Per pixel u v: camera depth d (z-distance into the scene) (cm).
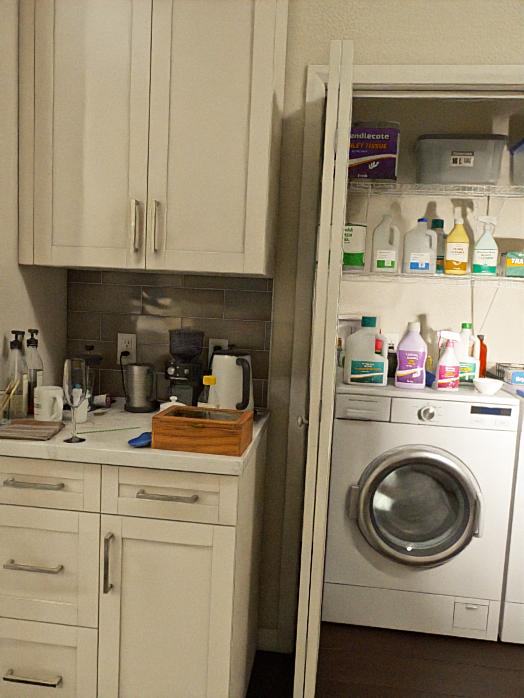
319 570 164.1
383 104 280.9
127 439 152.4
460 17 182.5
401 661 208.0
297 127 192.1
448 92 188.4
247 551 167.0
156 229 167.2
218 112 162.3
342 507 222.4
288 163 193.6
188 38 161.3
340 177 152.8
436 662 208.4
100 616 148.5
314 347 158.1
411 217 284.4
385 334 291.1
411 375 221.2
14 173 169.3
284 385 201.2
